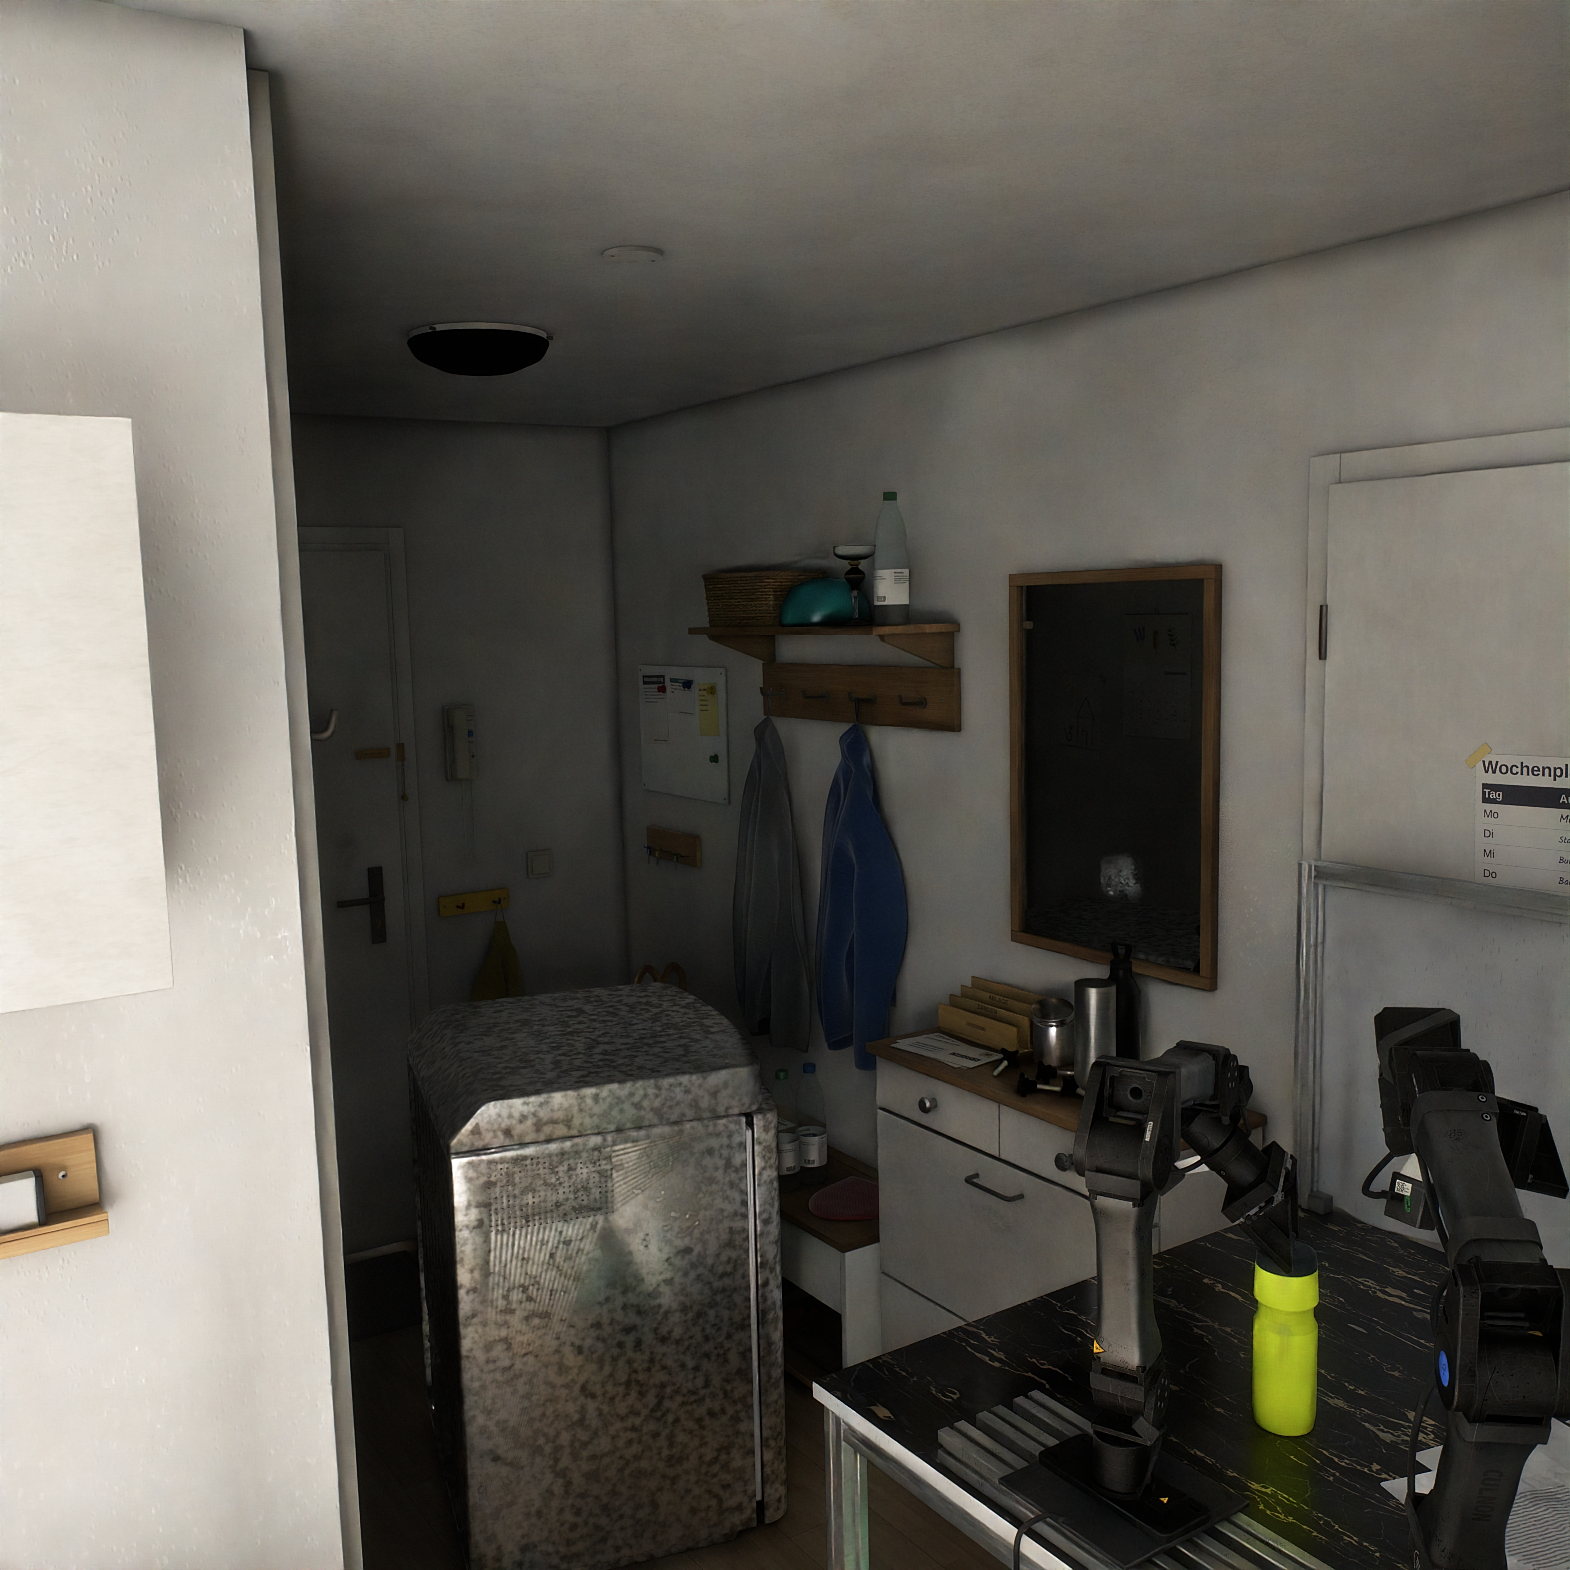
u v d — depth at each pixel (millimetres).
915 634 3250
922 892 3486
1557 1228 2135
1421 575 2322
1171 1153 1565
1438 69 1608
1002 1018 3133
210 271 1416
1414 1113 1292
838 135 1782
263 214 1532
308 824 1614
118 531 1118
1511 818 2233
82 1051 1416
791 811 3899
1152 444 2788
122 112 1363
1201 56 1551
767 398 3842
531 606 4505
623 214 2112
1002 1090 2850
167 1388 1487
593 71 1549
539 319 2854
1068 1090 2801
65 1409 1436
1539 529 2160
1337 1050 2427
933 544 3341
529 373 3496
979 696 3257
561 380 3614
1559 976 2097
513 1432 2775
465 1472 2758
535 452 4468
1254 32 1489
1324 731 2494
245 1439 1534
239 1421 1529
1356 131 1818
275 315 1548
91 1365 1445
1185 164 1938
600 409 4152
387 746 4272
